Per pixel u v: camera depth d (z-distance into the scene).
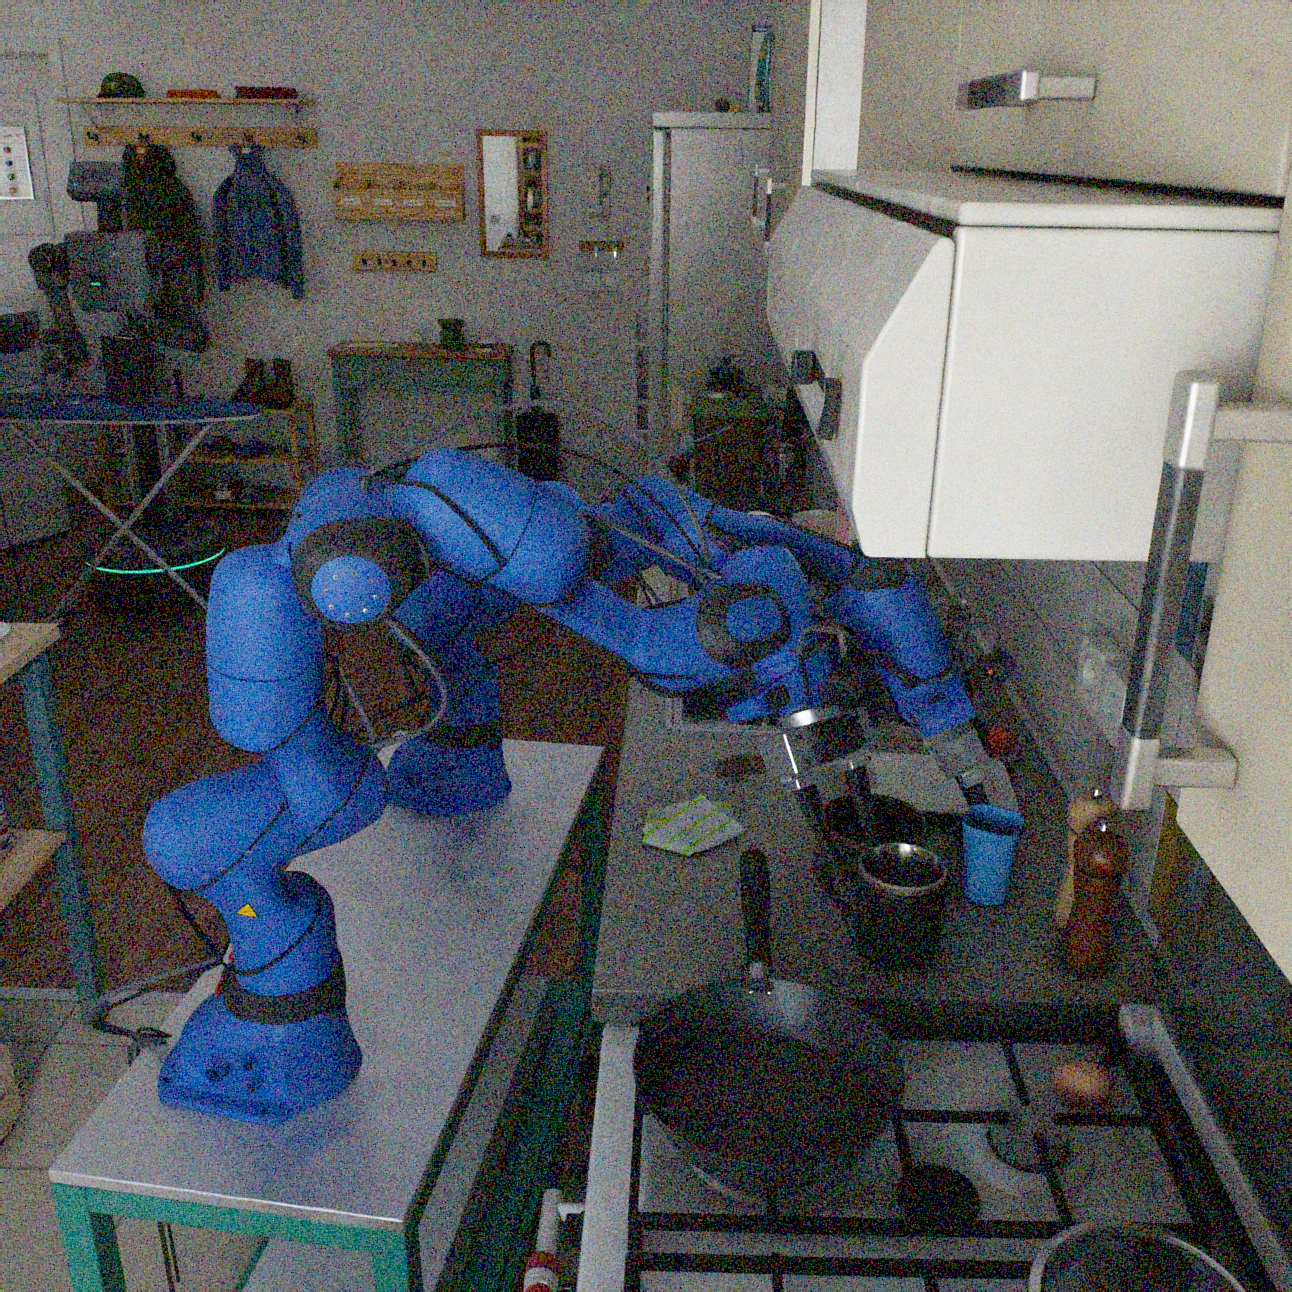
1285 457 0.425
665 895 1.440
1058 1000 1.276
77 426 6.315
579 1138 2.303
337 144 5.721
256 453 5.981
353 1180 1.288
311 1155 1.319
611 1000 1.282
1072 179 0.782
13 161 5.862
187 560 4.781
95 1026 1.354
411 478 1.167
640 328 5.981
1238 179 0.466
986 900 1.425
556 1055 2.187
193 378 6.111
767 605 1.312
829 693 1.324
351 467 1.228
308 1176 1.292
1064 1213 1.017
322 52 5.586
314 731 1.256
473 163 5.738
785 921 1.396
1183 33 0.520
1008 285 0.446
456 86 5.625
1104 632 1.561
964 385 0.459
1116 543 0.479
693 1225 1.014
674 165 4.024
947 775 1.444
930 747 1.451
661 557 1.604
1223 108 0.479
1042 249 0.441
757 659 1.308
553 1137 2.024
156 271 4.556
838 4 2.217
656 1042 1.155
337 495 1.162
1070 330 0.451
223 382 6.115
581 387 6.086
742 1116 1.108
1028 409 0.461
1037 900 1.445
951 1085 1.212
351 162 5.742
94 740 3.786
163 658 4.386
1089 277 0.444
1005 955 1.345
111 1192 1.291
